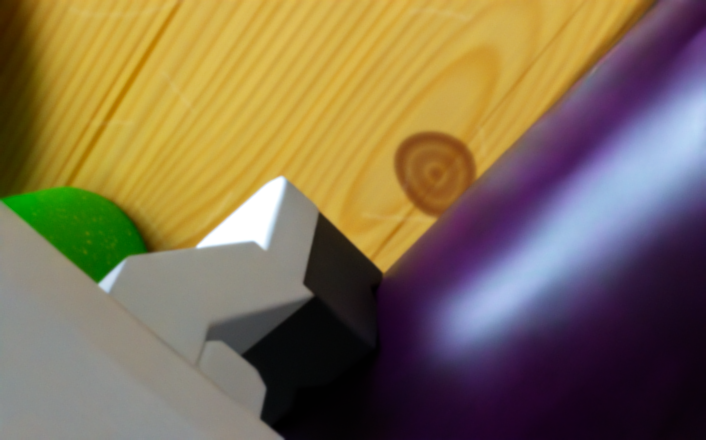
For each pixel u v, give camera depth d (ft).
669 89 0.265
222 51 0.884
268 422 0.317
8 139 0.984
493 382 0.279
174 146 0.928
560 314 0.272
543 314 0.274
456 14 0.812
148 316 0.216
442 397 0.285
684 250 0.258
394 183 0.874
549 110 0.315
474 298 0.287
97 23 0.913
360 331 0.300
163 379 0.167
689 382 0.264
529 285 0.277
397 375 0.296
